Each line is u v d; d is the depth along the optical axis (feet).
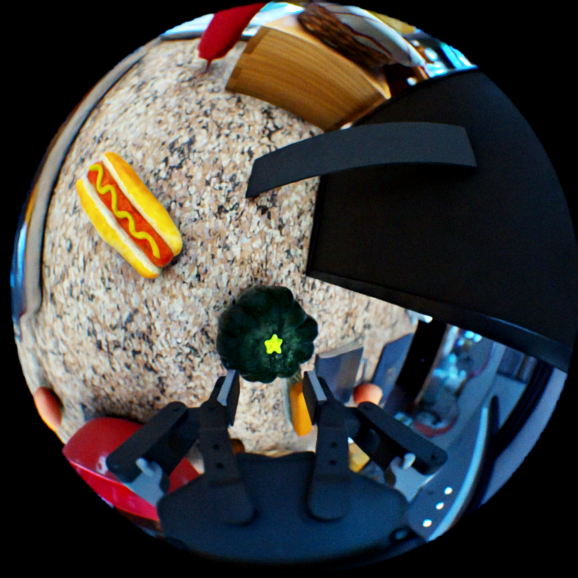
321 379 0.370
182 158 0.445
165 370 0.563
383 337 1.450
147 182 0.401
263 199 0.657
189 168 0.473
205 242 0.579
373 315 1.258
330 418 0.226
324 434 0.177
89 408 0.287
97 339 0.372
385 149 0.273
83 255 0.302
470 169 0.173
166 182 0.443
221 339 0.537
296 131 0.644
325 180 0.750
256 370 0.601
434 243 0.284
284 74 0.337
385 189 0.414
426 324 6.082
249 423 0.852
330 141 0.362
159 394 0.551
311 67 0.287
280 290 0.625
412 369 6.277
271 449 1.004
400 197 0.366
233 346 0.532
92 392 0.325
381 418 0.212
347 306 1.061
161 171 0.418
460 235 0.226
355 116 0.543
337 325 1.048
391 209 0.397
